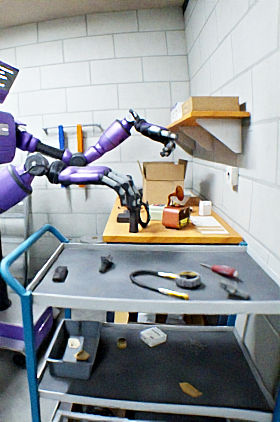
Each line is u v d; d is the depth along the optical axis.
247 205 1.128
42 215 2.885
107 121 2.531
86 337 1.164
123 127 1.842
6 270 0.801
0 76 1.641
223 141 1.192
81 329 1.168
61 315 2.318
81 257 1.106
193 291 0.764
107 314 1.410
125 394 0.837
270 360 0.814
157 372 0.915
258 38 0.893
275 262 0.846
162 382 0.863
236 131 1.164
